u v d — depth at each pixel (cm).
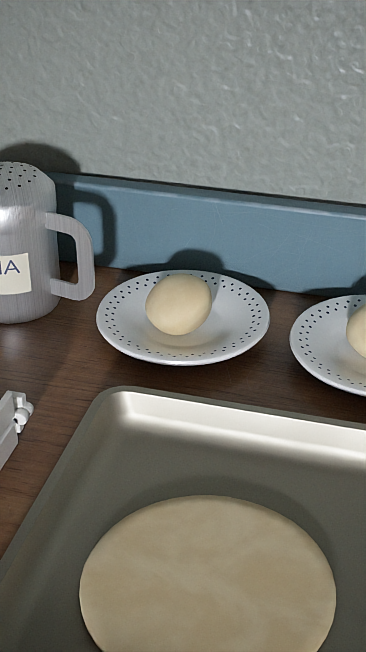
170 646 42.8
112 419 56.0
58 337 65.4
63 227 63.6
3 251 63.4
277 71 64.2
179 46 65.1
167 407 55.8
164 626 43.8
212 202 68.0
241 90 65.6
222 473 53.4
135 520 49.5
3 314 66.1
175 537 48.5
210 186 70.2
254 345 64.6
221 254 70.1
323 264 68.3
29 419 57.8
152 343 63.0
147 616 44.3
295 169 67.7
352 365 61.4
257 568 46.8
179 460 54.3
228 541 48.3
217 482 52.8
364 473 53.3
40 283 65.9
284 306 68.8
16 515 50.9
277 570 46.6
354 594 46.1
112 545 48.0
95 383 60.9
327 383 58.6
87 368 62.3
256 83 65.1
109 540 48.3
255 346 64.5
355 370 60.9
